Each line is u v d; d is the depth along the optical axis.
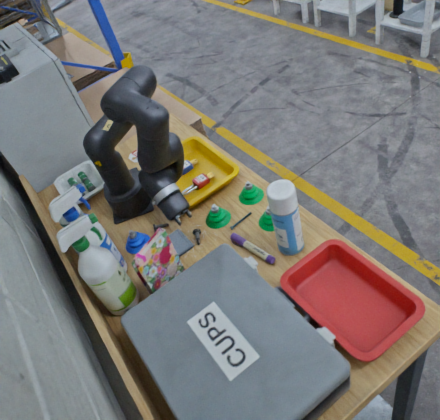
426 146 2.367
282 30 3.791
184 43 4.125
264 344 0.792
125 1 5.480
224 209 1.194
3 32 1.691
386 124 2.577
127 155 1.506
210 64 3.687
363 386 0.790
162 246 0.974
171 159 1.066
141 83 0.980
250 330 0.819
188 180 1.320
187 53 3.954
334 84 3.007
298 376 0.737
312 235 1.059
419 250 1.931
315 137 2.659
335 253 0.979
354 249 1.000
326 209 2.234
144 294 1.064
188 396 0.761
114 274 0.947
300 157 2.566
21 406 0.457
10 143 1.400
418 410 1.497
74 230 0.858
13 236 0.997
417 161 2.307
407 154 2.361
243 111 3.059
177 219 1.129
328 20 3.702
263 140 2.770
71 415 0.587
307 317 0.876
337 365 0.733
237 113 3.061
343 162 2.444
